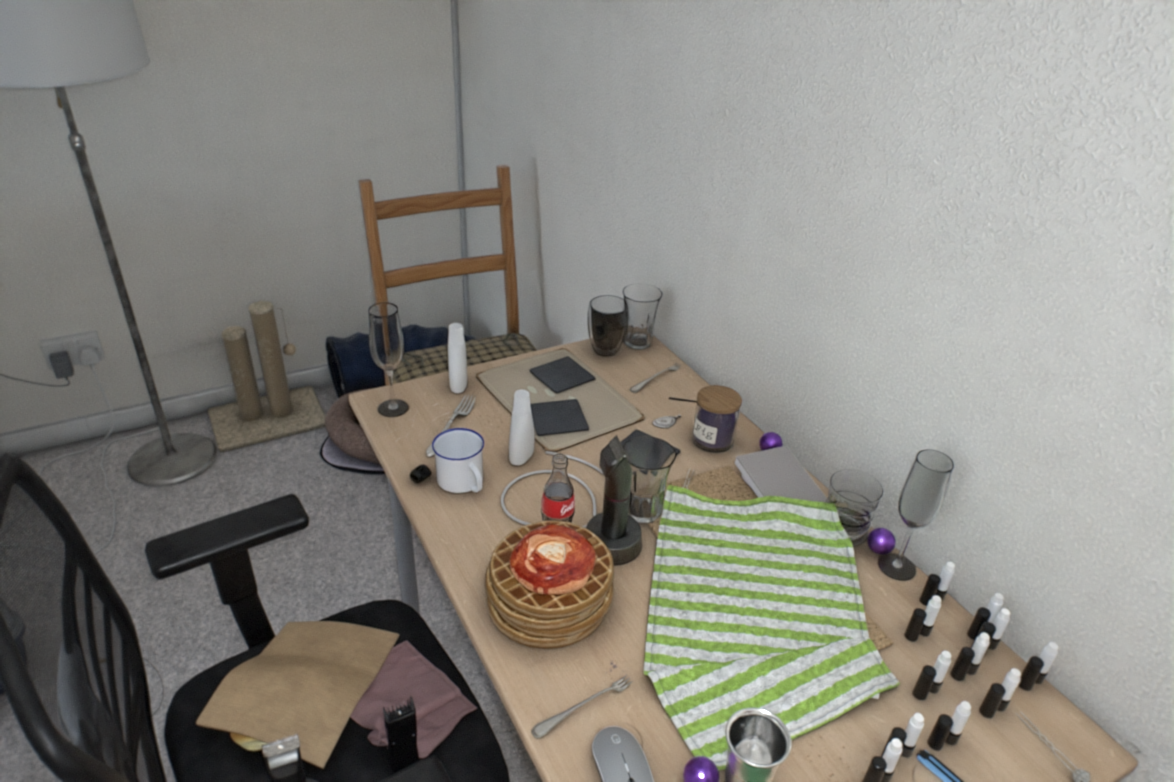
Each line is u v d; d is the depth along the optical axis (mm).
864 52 1193
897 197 1202
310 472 2547
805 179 1359
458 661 2002
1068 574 1098
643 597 1225
